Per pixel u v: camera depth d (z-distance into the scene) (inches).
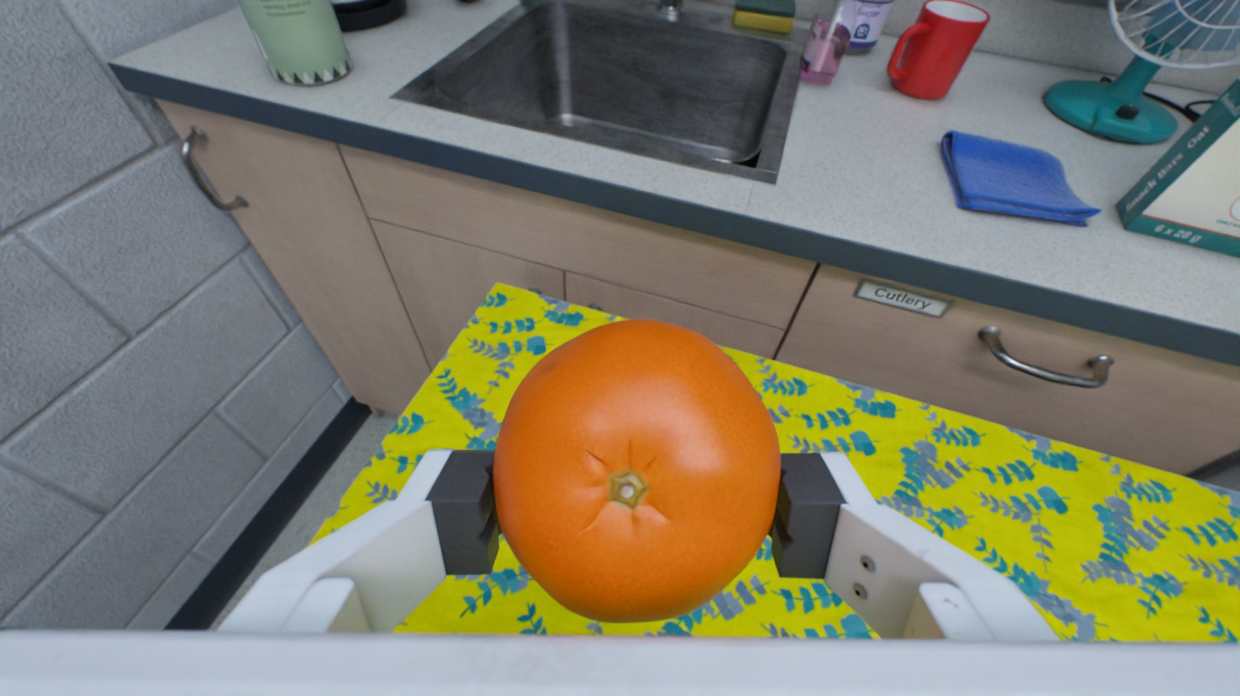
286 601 2.61
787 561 3.58
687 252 23.03
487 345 19.85
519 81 32.27
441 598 14.16
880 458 17.80
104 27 24.26
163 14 26.36
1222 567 16.12
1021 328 20.66
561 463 3.00
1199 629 14.90
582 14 33.03
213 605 40.12
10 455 25.34
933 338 22.39
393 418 52.74
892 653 2.06
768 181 21.10
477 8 31.20
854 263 19.66
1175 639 14.69
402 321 35.28
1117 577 15.71
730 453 3.00
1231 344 17.47
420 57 26.45
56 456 27.23
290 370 41.19
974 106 26.93
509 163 21.16
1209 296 18.31
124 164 26.62
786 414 18.71
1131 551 16.26
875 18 28.54
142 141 27.02
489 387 18.64
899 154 23.28
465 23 29.62
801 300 23.56
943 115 26.04
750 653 2.06
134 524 32.36
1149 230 20.27
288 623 2.49
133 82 24.44
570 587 3.01
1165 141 25.77
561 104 37.36
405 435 17.21
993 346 20.67
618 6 32.78
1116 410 22.25
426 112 22.98
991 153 22.54
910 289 20.89
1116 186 22.70
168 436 32.89
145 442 31.58
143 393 30.65
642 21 32.27
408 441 17.08
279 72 23.33
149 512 33.09
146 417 31.21
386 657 2.04
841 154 22.95
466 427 17.55
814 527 3.45
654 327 3.42
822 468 3.70
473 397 18.32
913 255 18.78
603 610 3.04
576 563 2.97
